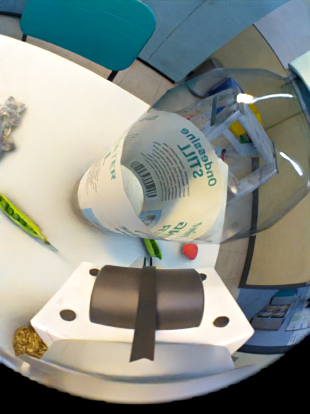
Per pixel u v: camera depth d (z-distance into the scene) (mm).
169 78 1627
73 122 201
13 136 156
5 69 162
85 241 167
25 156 160
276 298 1805
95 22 277
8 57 167
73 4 229
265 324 991
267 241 1387
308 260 713
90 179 100
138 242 197
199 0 733
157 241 210
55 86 201
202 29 983
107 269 54
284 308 1173
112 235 185
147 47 1317
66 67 218
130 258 185
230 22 809
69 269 146
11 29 855
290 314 923
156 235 60
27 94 176
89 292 53
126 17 263
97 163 97
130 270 54
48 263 137
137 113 259
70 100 207
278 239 1258
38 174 163
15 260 118
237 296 1298
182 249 226
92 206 99
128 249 188
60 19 263
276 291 2206
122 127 237
